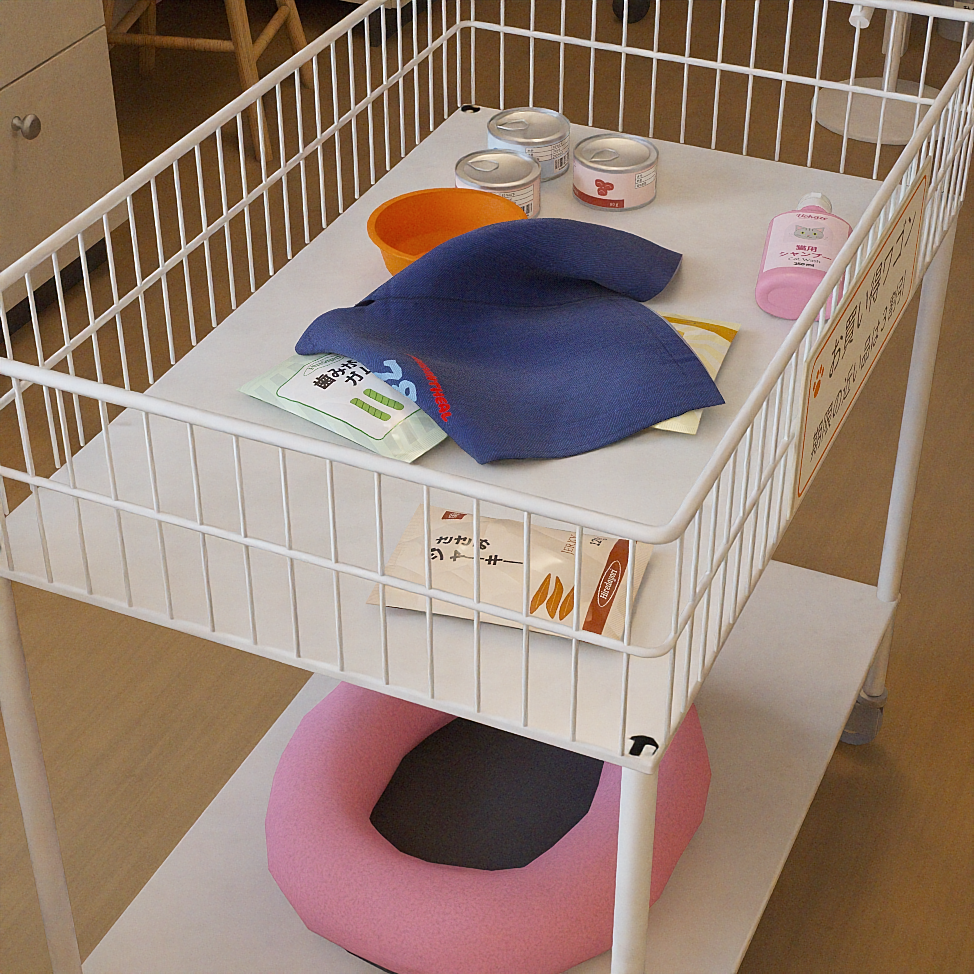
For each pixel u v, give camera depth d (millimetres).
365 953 1480
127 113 3336
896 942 1809
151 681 2115
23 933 1820
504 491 1022
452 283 1448
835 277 1214
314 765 1569
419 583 1198
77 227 1274
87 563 1199
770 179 1692
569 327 1446
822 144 3229
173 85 3433
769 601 1909
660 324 1439
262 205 3050
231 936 1556
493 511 1287
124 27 3238
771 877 1608
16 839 1920
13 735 1334
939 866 1888
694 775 1601
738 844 1639
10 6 2461
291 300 1519
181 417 1089
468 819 1633
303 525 1274
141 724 2058
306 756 1577
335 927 1478
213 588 1219
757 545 1255
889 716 2066
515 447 1325
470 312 1457
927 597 2234
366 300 1447
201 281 2849
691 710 1659
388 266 1522
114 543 1258
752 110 3342
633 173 1624
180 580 1226
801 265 1481
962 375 2631
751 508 1151
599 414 1361
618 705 1128
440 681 1146
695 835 1648
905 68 3490
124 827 1933
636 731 1110
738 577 1169
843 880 1873
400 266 1503
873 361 1390
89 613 2212
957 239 2953
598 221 1628
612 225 1622
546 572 1197
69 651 2157
